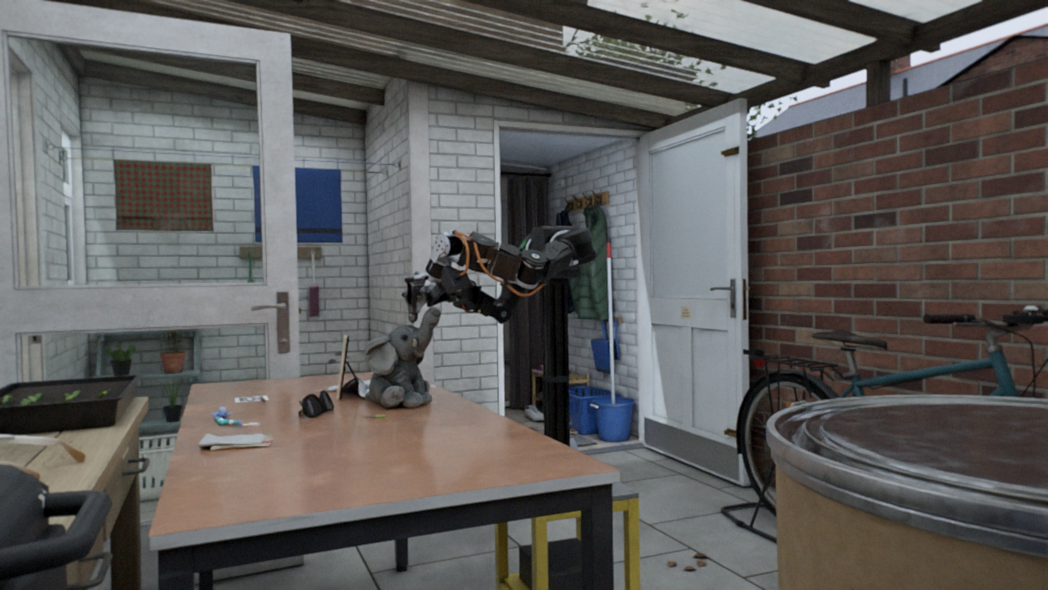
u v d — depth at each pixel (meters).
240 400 2.096
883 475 0.667
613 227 5.116
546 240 2.073
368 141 4.956
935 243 2.846
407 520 1.121
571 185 5.701
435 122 4.018
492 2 2.859
